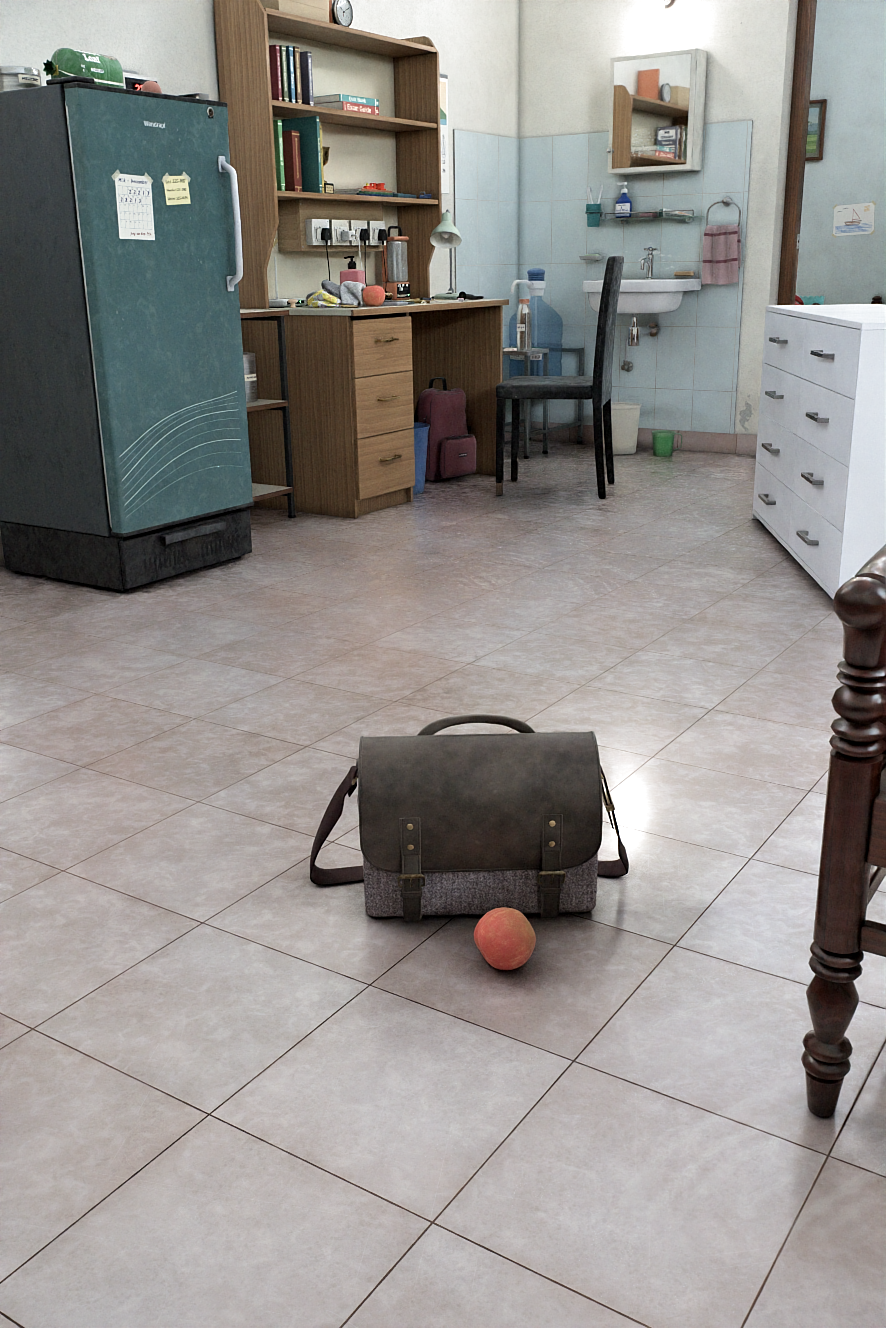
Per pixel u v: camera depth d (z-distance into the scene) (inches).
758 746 93.56
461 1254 46.13
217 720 100.85
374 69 198.95
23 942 68.06
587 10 225.54
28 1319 43.60
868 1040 58.29
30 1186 49.93
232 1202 48.89
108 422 133.21
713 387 231.82
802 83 213.06
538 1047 58.20
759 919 69.11
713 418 233.51
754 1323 42.92
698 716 99.90
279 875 75.04
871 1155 50.84
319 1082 55.98
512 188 240.61
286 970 64.91
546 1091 55.10
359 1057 57.69
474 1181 49.78
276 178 174.20
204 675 112.02
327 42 187.39
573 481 207.14
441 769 66.91
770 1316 43.20
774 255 220.50
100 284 128.60
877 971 63.89
